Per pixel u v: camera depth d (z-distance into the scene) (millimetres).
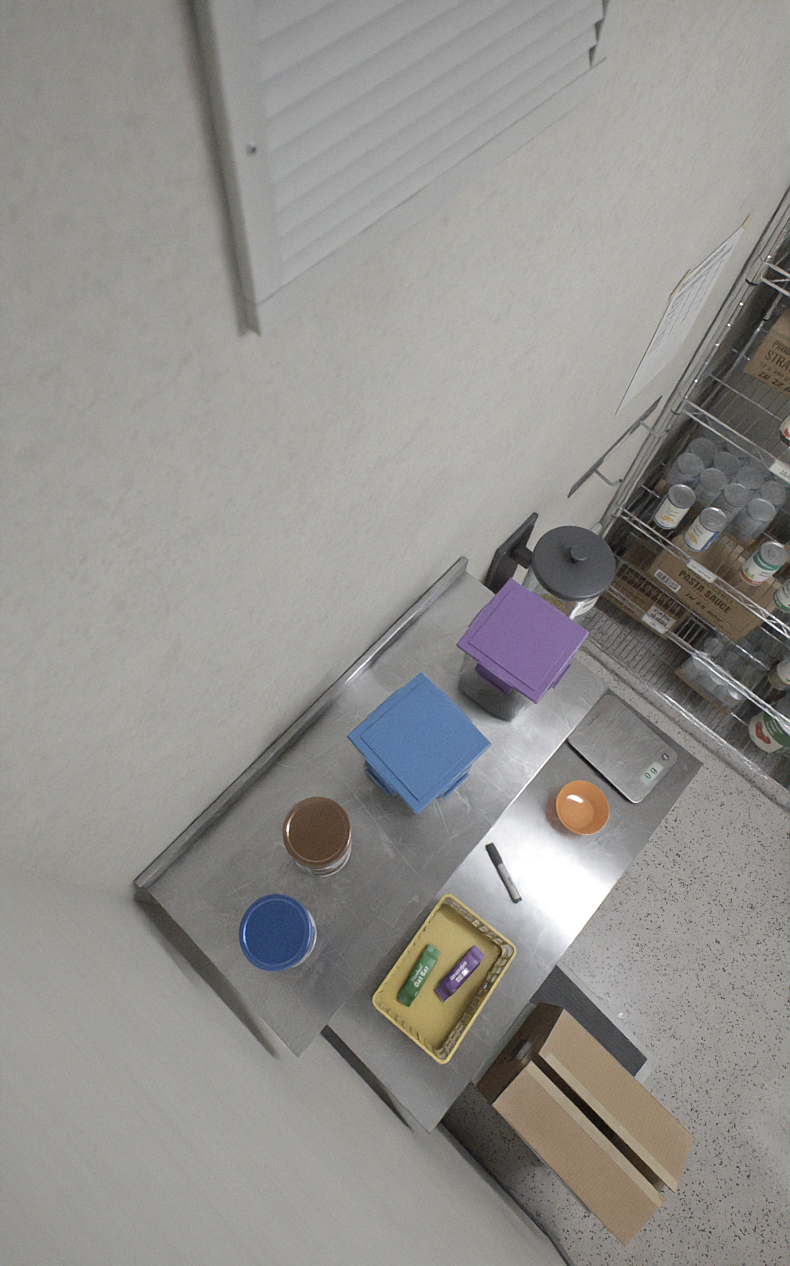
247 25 275
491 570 1342
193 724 728
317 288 409
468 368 675
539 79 445
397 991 1433
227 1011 886
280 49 297
